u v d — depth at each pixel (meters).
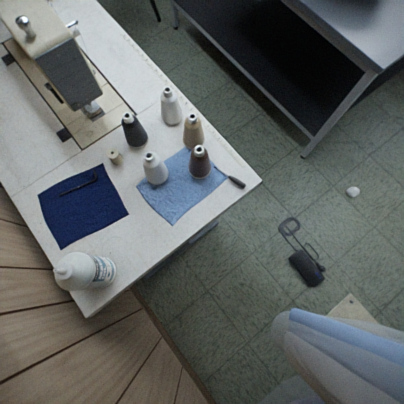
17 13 0.514
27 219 0.678
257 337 1.290
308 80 1.435
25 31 0.486
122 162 0.721
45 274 0.665
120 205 0.687
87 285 0.508
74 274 0.477
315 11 0.927
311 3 0.937
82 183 0.704
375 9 0.929
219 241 1.419
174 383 0.939
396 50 0.879
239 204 1.477
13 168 0.717
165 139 0.741
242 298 1.339
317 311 1.323
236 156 0.727
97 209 0.684
